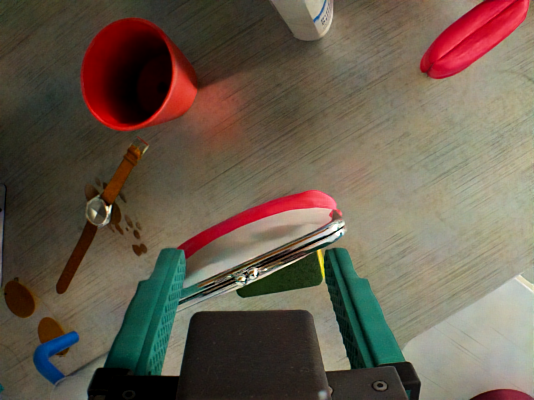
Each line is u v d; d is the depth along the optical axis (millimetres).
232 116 495
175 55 398
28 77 477
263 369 92
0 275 483
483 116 510
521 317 693
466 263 517
